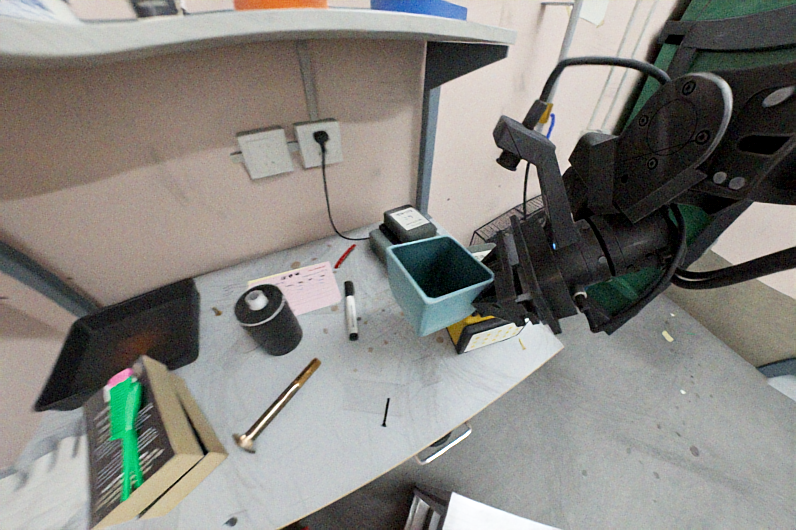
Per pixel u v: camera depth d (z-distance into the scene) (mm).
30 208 305
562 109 788
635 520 731
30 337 379
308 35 261
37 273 328
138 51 162
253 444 294
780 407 987
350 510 807
